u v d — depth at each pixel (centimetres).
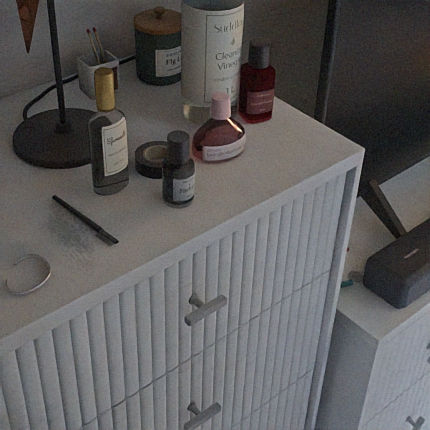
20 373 81.9
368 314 127.6
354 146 106.1
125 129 91.2
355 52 119.3
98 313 85.6
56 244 86.8
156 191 95.7
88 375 90.0
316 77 166.6
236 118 110.7
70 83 116.9
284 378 127.7
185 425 107.1
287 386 130.2
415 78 136.2
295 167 101.3
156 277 89.7
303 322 122.2
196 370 106.5
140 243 87.6
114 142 90.2
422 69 136.3
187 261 92.3
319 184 102.1
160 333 95.9
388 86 131.2
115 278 82.7
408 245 131.4
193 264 93.9
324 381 139.7
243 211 93.2
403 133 143.2
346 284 132.1
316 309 123.6
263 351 117.6
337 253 117.4
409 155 149.4
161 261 86.6
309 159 103.0
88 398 92.2
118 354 92.0
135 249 86.7
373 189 143.2
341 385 136.0
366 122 132.0
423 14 127.5
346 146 106.0
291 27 152.5
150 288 90.3
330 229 113.3
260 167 100.9
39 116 106.3
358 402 134.0
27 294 80.2
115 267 84.1
